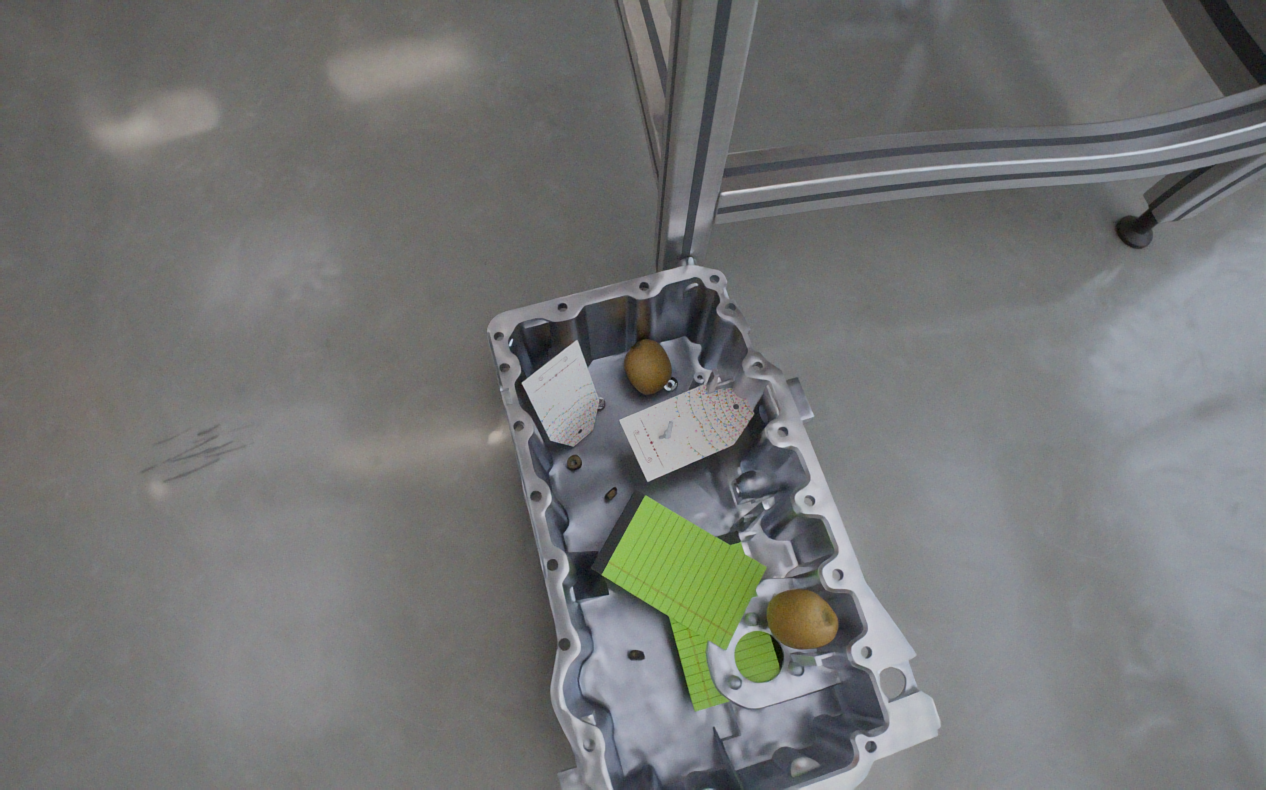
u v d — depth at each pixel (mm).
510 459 626
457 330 673
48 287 702
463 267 697
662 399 639
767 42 801
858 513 604
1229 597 569
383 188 733
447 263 699
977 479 613
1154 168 550
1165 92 776
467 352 664
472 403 646
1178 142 526
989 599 575
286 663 565
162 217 730
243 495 617
